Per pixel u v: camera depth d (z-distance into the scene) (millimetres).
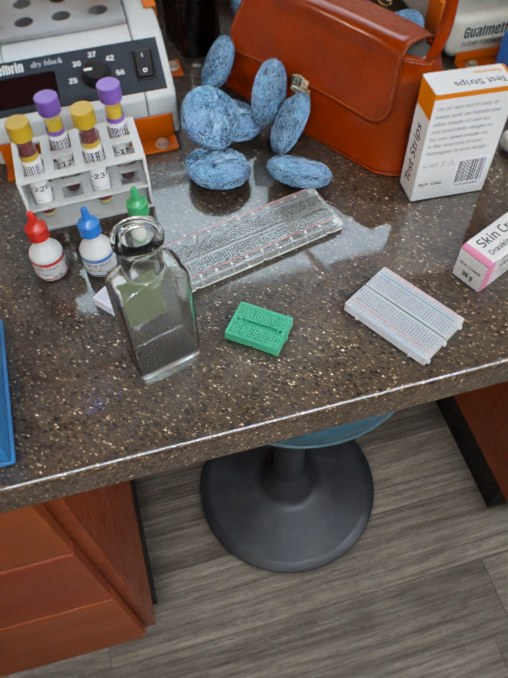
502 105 545
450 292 557
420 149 571
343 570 1300
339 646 1220
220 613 1256
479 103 537
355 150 645
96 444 479
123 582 894
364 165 647
